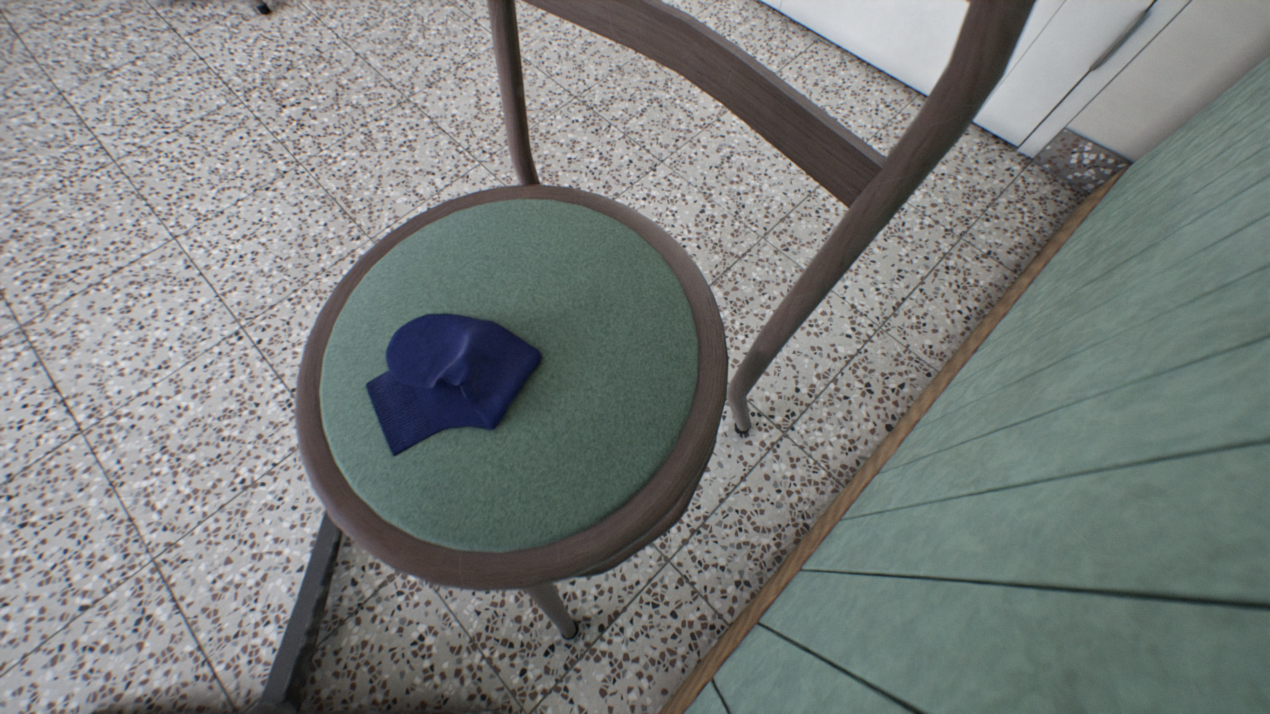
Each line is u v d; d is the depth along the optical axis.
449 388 0.417
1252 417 0.250
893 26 1.145
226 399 0.917
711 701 0.579
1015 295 0.879
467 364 0.402
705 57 0.339
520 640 0.756
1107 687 0.203
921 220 1.056
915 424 0.779
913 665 0.314
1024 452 0.410
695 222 1.061
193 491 0.852
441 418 0.408
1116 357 0.409
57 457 0.879
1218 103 0.800
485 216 0.496
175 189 1.115
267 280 1.018
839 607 0.479
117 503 0.846
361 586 0.789
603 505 0.385
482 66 1.265
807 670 0.432
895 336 0.949
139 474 0.865
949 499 0.468
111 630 0.772
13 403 0.920
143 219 1.083
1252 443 0.241
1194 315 0.365
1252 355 0.284
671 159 1.132
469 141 1.163
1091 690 0.207
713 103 1.202
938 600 0.347
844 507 0.734
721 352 0.445
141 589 0.793
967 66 0.224
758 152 1.138
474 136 1.169
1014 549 0.320
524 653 0.749
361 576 0.794
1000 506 0.375
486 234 0.485
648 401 0.416
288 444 0.881
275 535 0.821
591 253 0.474
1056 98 1.016
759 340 0.442
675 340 0.439
